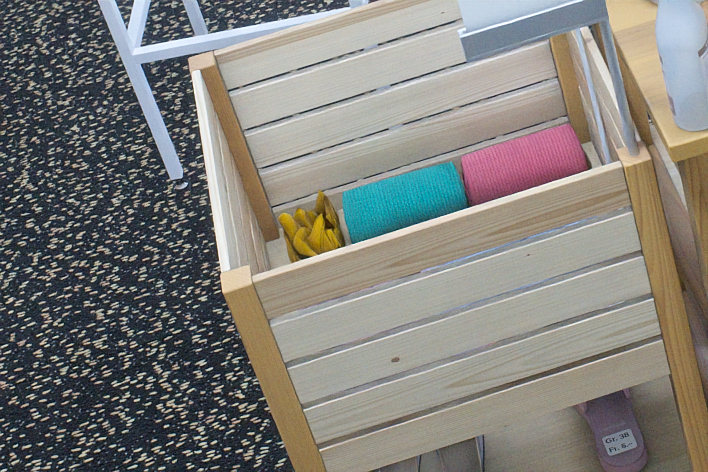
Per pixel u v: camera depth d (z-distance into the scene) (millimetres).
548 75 2763
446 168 2714
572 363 2412
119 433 3158
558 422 2823
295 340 2282
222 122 2657
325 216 2727
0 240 3648
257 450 3061
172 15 4170
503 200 2246
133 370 3275
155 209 3625
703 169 2246
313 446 2374
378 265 2250
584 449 2770
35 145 3879
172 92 3930
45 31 4227
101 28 4188
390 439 2399
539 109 2791
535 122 2802
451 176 2701
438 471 2795
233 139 2675
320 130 2726
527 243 2285
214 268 3449
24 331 3418
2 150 3890
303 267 2227
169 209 3616
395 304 2287
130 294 3439
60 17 4261
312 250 2688
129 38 3468
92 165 3783
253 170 2710
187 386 3215
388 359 2329
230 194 2501
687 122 2201
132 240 3564
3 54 4186
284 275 2227
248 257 2487
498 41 2132
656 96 2279
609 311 2370
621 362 2417
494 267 2290
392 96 2723
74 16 4252
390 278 2264
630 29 2399
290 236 2709
